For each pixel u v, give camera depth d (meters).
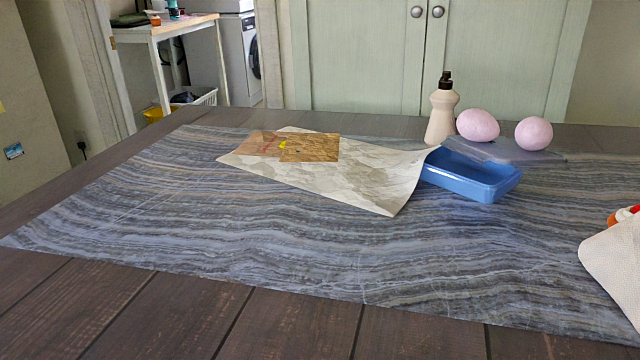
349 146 1.010
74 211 0.782
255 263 0.628
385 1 1.256
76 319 0.542
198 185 0.859
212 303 0.560
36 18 1.981
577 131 1.056
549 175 0.846
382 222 0.715
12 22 1.701
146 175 0.909
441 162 0.912
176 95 3.675
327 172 0.889
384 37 1.303
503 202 0.759
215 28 3.649
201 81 4.137
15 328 0.532
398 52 1.313
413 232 0.685
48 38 2.016
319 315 0.534
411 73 1.325
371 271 0.603
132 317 0.542
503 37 1.221
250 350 0.489
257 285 0.585
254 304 0.555
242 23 3.777
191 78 4.150
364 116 1.213
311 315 0.534
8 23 1.685
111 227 0.729
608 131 1.049
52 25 1.977
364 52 1.339
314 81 1.424
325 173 0.885
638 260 0.512
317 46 1.368
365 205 0.763
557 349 0.476
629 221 0.544
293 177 0.874
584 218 0.705
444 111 0.937
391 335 0.502
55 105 2.192
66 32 1.976
